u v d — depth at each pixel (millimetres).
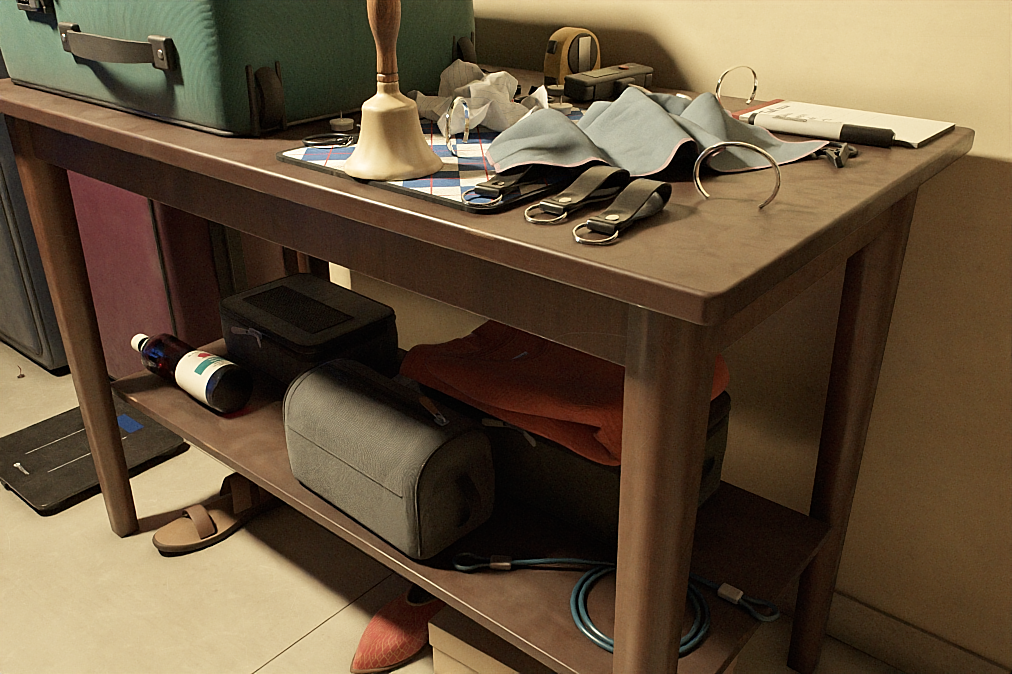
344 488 1022
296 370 1302
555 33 1070
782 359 1128
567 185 691
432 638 1102
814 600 1107
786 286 697
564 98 1012
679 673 838
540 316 651
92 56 895
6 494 1537
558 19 1169
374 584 1326
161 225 1469
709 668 843
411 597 1266
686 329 560
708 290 504
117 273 1594
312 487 1084
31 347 1905
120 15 886
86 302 1258
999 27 848
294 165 756
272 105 835
